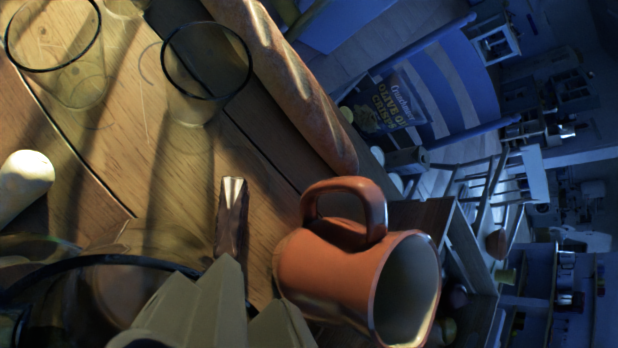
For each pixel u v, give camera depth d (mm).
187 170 236
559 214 4322
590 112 2881
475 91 655
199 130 249
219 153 259
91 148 181
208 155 252
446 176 2142
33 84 146
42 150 151
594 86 3077
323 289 175
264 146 293
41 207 145
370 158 400
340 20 1141
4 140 126
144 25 220
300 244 213
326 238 204
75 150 180
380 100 666
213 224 243
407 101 631
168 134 229
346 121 381
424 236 178
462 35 562
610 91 2691
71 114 170
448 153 2246
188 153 239
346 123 380
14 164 108
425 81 721
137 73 214
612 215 3617
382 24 1948
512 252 2383
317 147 320
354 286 152
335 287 168
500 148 3735
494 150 3427
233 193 167
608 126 2436
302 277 192
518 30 4706
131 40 211
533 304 1722
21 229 130
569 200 4250
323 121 298
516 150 871
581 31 3593
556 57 3881
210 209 244
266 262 270
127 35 208
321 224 228
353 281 155
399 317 190
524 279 2058
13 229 124
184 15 250
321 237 208
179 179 230
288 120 319
